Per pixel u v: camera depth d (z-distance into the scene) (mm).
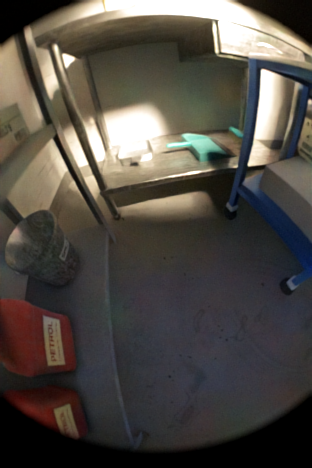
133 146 850
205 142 829
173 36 396
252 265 568
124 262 658
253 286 515
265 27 156
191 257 635
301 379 211
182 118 906
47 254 365
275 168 440
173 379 351
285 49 208
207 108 860
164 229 740
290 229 400
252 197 525
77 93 666
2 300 217
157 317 503
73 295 463
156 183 673
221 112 884
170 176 658
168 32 338
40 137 249
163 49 542
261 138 1052
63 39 202
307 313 380
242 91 720
